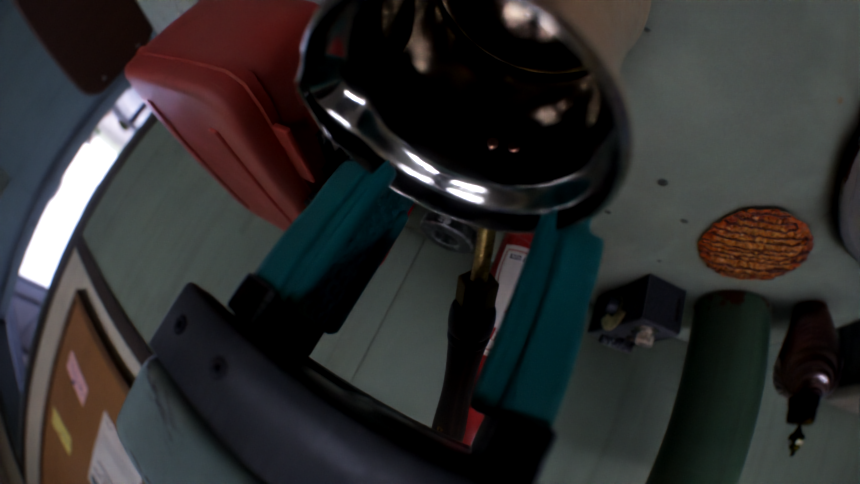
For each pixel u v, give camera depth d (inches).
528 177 3.17
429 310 13.93
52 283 14.87
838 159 2.06
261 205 9.73
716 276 6.72
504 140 3.70
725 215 4.97
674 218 6.05
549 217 2.81
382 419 2.24
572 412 11.54
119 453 9.42
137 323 13.77
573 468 10.38
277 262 2.79
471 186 3.52
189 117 5.17
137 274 15.25
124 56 13.75
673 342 12.32
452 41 4.37
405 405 12.16
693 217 5.64
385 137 3.33
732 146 3.71
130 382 11.84
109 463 8.88
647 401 11.28
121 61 13.74
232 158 6.00
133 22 12.66
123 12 11.29
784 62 1.99
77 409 10.12
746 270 5.53
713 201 4.93
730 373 5.50
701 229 5.77
